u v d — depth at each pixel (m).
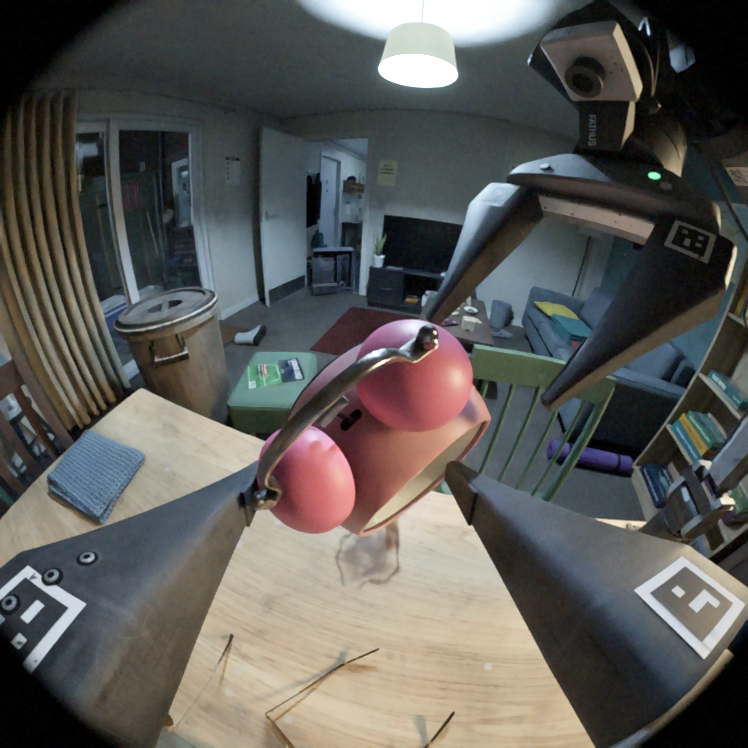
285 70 1.278
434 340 0.065
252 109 1.952
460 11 0.572
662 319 0.057
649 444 1.132
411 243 2.821
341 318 2.824
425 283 3.189
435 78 0.834
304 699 0.158
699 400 0.880
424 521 0.361
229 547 0.056
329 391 0.050
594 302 2.088
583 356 0.074
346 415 0.080
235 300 2.833
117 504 0.301
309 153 3.219
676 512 0.222
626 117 0.056
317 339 2.419
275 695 0.156
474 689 0.168
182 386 1.093
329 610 0.251
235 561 0.283
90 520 0.262
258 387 1.224
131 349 0.949
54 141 0.523
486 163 2.278
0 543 0.139
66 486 0.276
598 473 1.295
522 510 0.059
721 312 0.808
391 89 1.686
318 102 2.015
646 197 0.066
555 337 1.843
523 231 0.126
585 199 0.096
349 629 0.233
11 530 0.170
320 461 0.069
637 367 1.361
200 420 0.486
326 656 0.204
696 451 0.765
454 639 0.223
